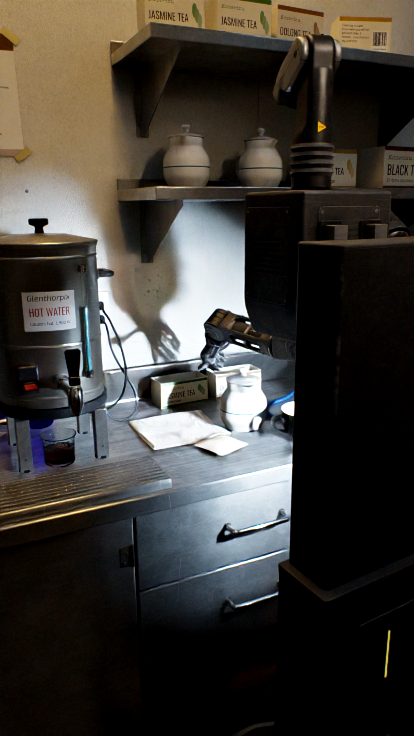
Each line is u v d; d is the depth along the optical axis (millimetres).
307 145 850
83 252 1213
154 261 1698
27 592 1115
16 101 1446
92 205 1586
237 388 1459
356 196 832
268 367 1915
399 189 1645
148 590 1235
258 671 1624
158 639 1275
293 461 836
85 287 1232
